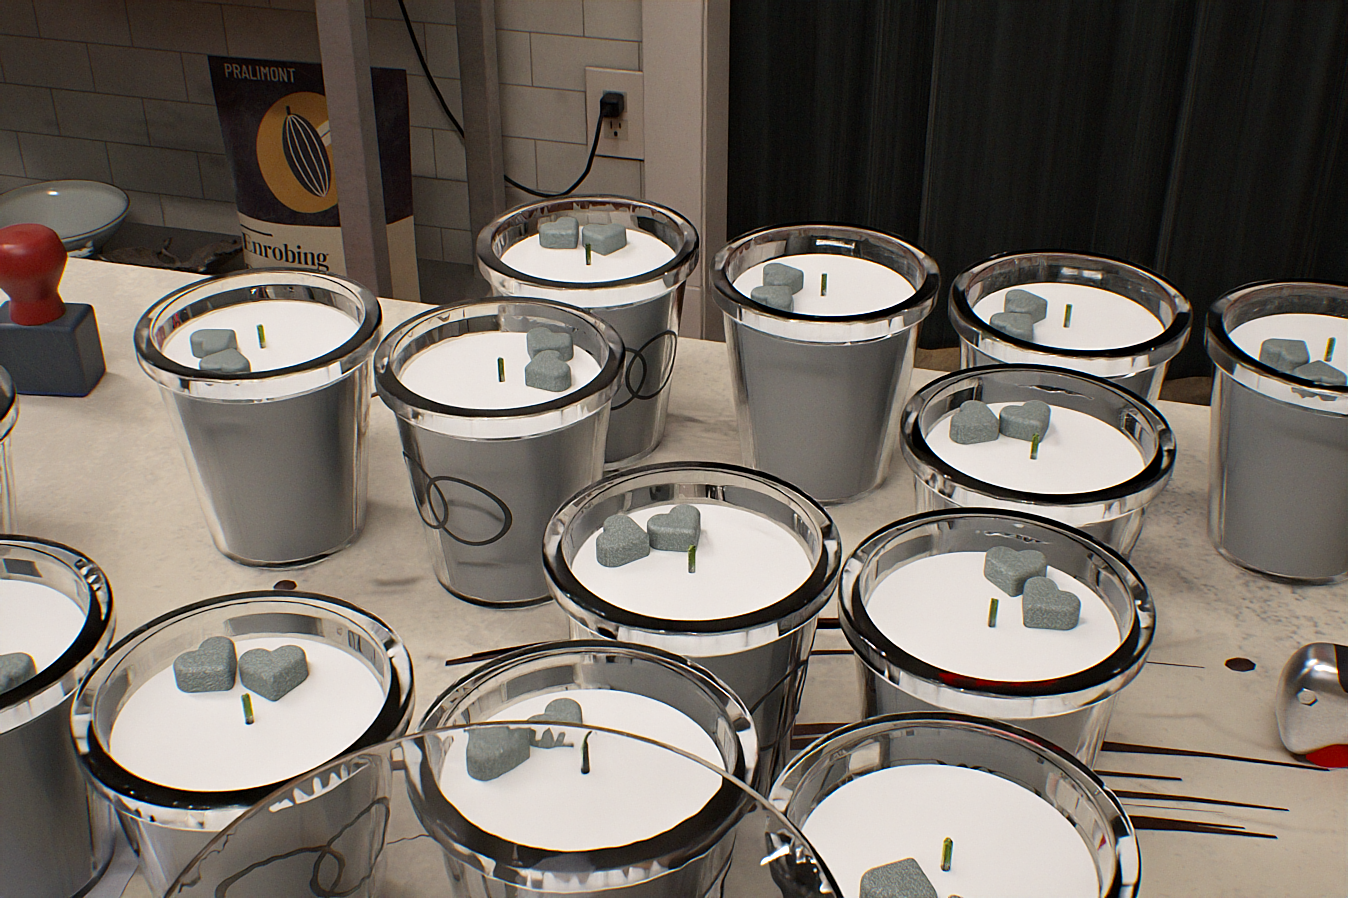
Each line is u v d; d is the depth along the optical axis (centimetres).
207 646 48.1
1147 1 227.4
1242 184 237.7
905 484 71.3
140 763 45.3
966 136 243.2
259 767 45.1
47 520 69.3
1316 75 224.5
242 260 247.4
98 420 75.8
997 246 251.4
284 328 65.5
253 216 220.1
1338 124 230.8
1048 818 43.3
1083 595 51.2
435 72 237.1
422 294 238.3
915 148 250.9
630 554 52.5
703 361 80.1
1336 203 238.4
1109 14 233.5
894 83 241.8
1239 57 227.8
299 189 217.2
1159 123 237.4
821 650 62.1
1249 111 232.2
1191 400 252.5
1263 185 236.3
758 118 251.1
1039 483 56.4
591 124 234.1
